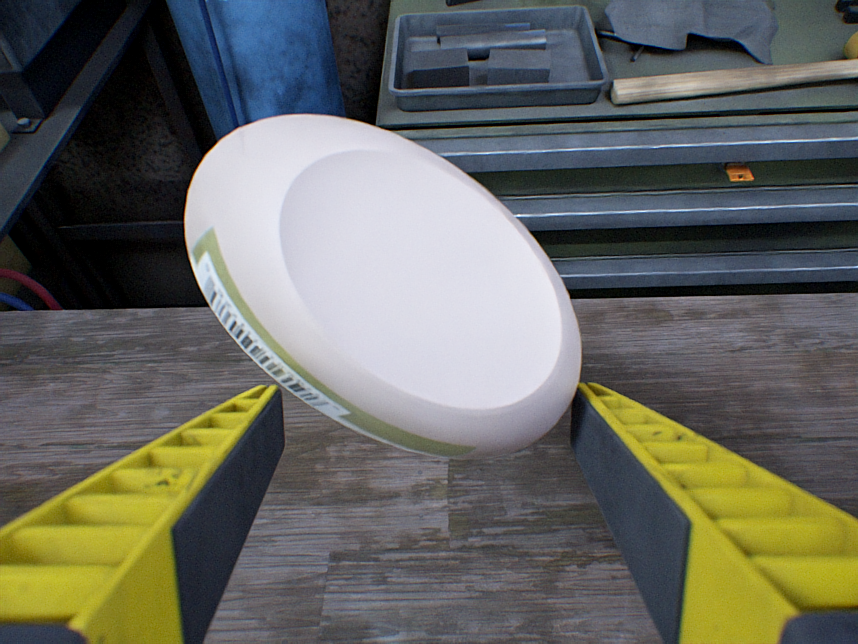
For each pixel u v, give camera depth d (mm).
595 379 401
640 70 723
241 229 115
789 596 77
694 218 719
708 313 430
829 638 63
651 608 102
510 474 363
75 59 901
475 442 130
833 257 787
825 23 768
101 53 948
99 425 399
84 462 383
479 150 658
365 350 116
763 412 380
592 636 307
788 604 68
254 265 114
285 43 898
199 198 125
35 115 830
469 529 344
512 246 125
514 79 684
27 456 388
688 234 772
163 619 84
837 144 643
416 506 354
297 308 113
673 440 124
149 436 392
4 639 63
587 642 305
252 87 928
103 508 93
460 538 341
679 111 667
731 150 650
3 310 1442
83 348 440
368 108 1263
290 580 332
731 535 86
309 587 329
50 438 395
